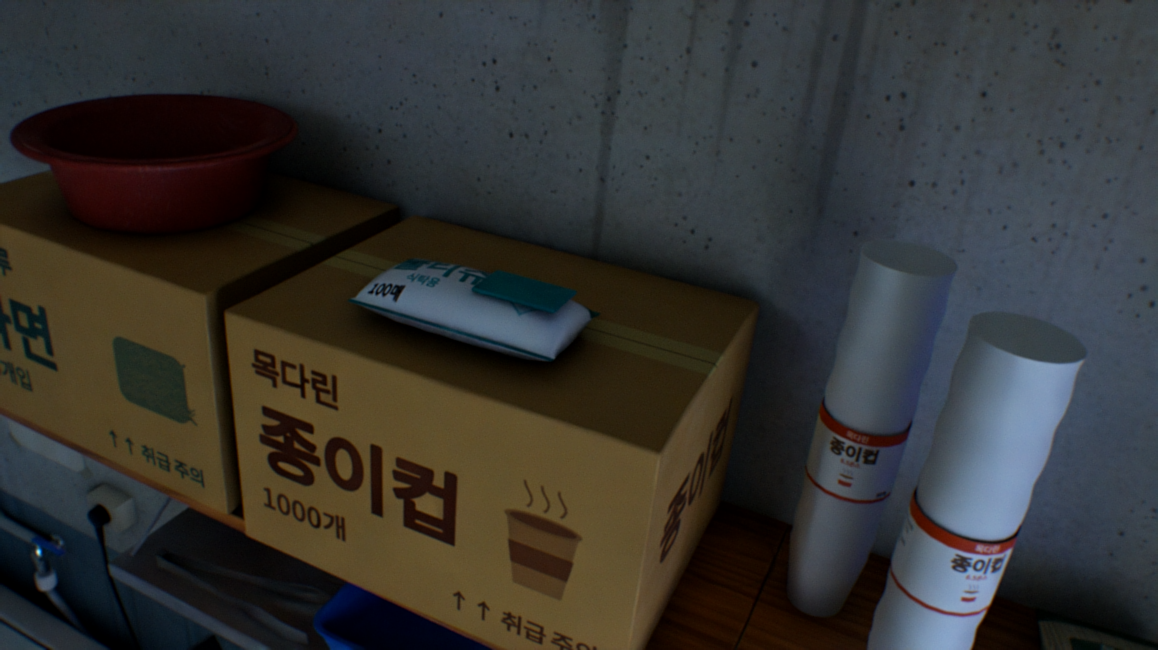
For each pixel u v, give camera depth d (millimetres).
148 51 1133
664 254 912
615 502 659
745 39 797
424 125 985
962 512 617
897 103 760
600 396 688
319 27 1000
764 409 927
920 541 649
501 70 918
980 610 653
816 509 791
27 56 1244
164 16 1099
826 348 871
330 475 781
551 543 701
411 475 737
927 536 642
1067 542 833
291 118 995
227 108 1036
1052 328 605
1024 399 570
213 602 1054
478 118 951
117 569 1089
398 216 1030
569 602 717
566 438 656
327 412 753
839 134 791
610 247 938
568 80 889
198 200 886
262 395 781
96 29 1161
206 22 1071
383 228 1012
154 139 1035
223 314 816
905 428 746
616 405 678
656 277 902
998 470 594
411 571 784
